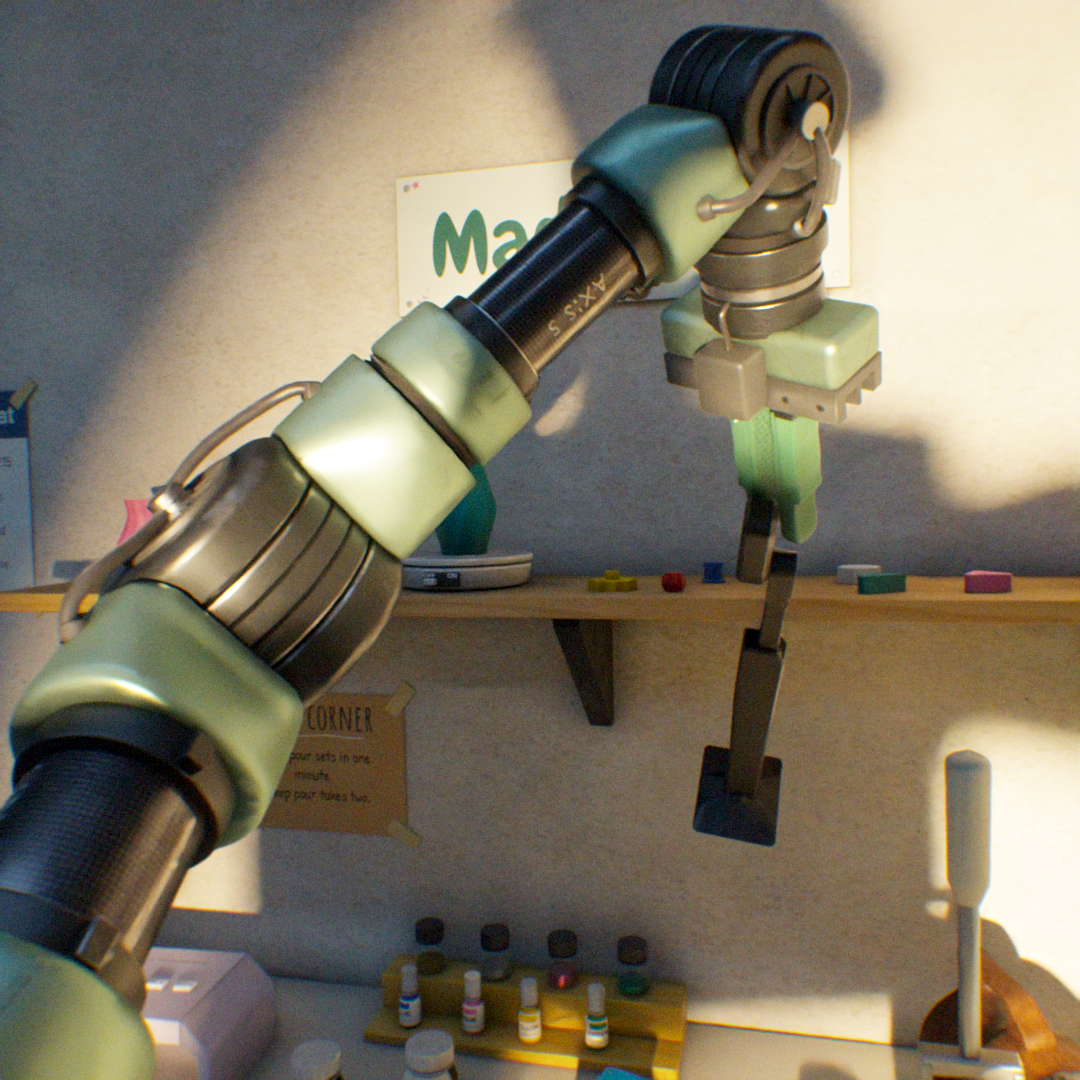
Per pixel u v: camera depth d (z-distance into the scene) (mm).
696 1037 1041
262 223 1159
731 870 1057
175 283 1191
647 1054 992
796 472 549
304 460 388
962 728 993
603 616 862
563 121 1065
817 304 489
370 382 396
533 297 416
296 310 1153
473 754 1123
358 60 1120
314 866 1180
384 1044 1041
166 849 290
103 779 289
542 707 1101
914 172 981
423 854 1144
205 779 307
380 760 1150
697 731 1059
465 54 1089
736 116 412
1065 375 955
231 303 1173
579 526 1081
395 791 1147
